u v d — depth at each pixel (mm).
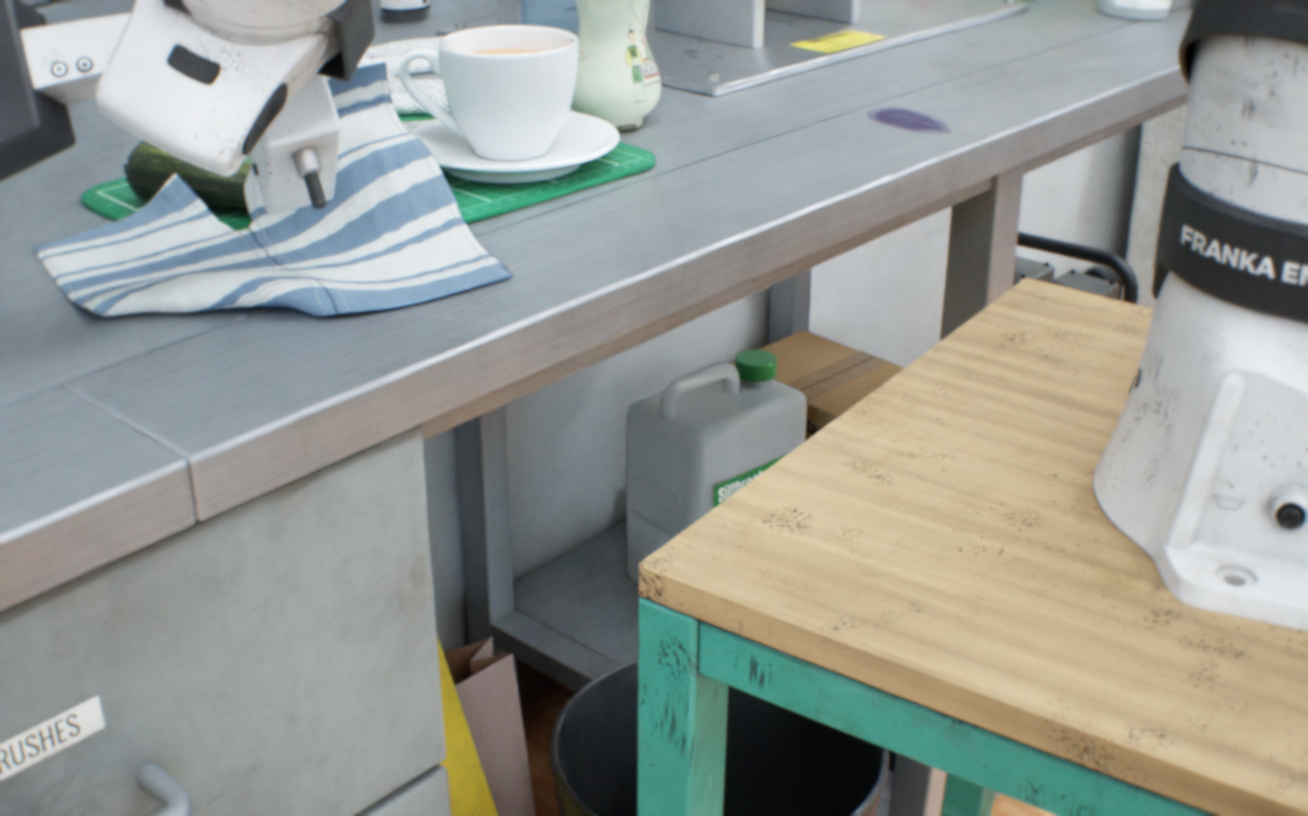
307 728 701
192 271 759
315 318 720
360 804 745
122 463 589
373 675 725
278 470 629
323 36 592
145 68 580
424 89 1075
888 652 530
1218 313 550
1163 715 495
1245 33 504
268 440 620
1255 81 512
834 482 641
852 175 922
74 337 701
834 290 2167
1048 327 791
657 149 968
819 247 884
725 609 566
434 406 687
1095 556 586
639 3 967
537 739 1833
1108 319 802
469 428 1638
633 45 977
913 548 593
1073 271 2056
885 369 1900
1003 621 547
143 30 580
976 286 1150
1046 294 833
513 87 870
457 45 916
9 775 579
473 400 706
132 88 580
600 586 1807
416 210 800
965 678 516
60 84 612
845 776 1384
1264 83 509
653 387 1916
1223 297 543
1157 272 586
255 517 640
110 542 574
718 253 813
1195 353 558
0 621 557
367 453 679
